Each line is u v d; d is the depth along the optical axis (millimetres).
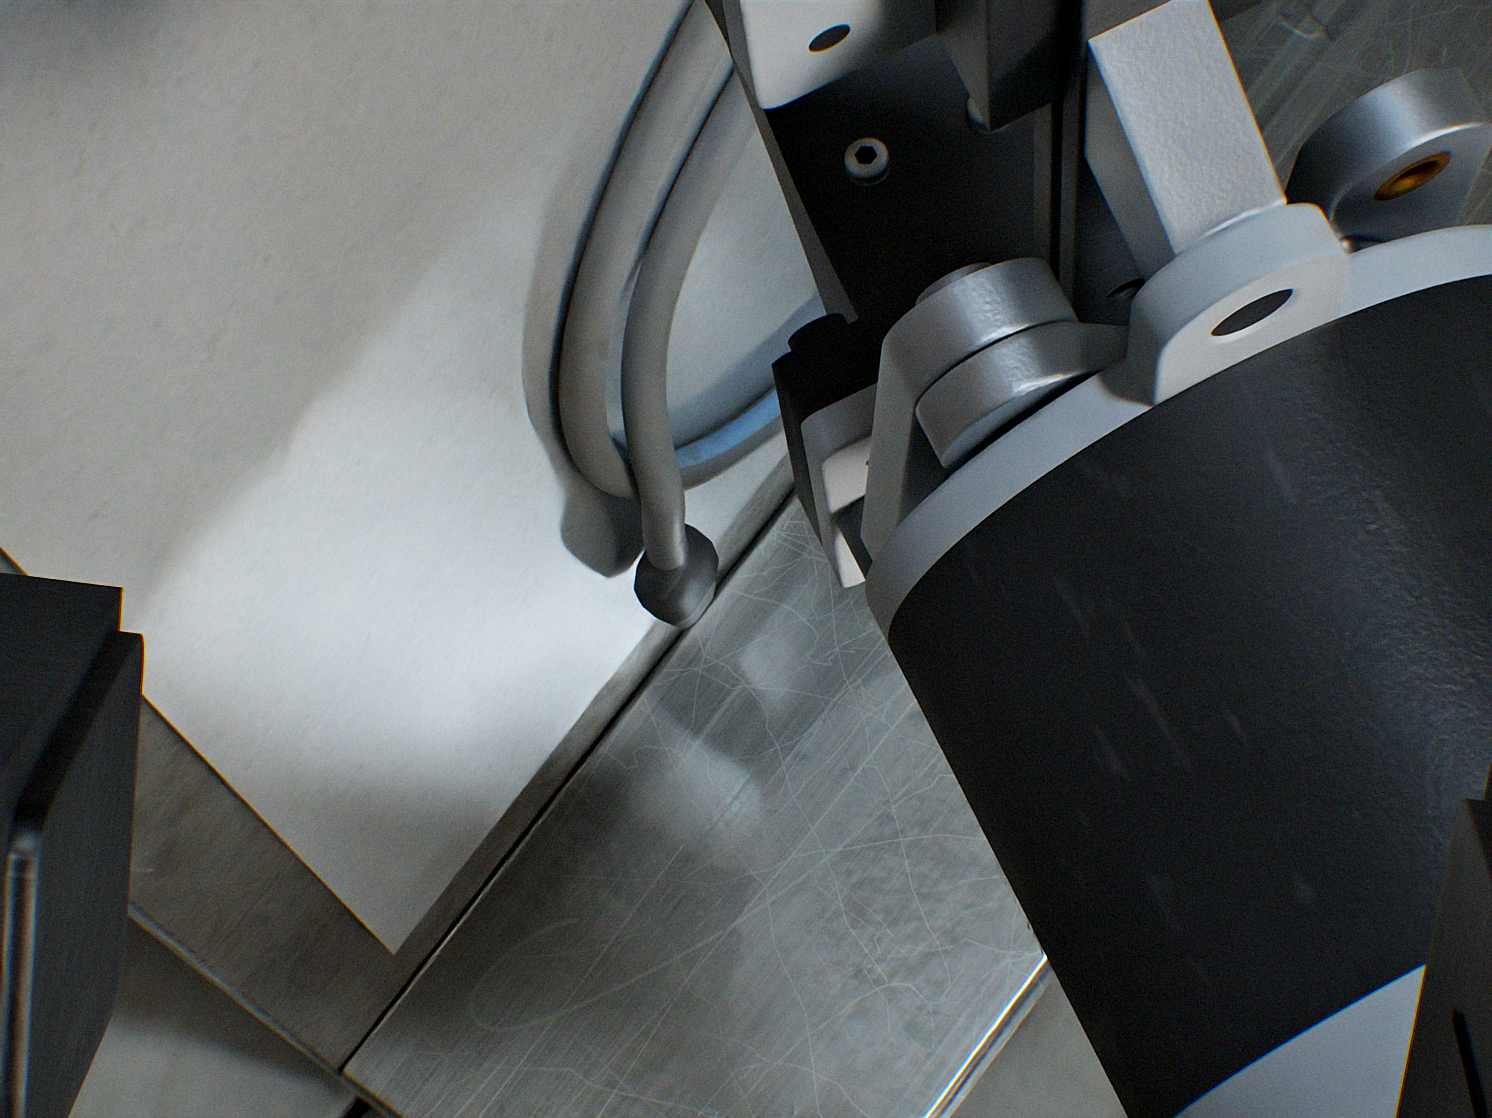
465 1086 693
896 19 258
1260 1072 263
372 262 493
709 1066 690
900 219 354
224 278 460
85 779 141
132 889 561
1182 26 249
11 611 146
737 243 604
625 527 641
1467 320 271
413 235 499
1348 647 261
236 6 423
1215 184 252
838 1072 687
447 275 516
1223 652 264
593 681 676
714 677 711
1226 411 266
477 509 578
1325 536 263
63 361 438
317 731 576
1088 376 270
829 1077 687
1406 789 259
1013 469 272
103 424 456
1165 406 267
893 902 695
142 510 479
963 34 253
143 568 490
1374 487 264
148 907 571
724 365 634
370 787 611
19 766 134
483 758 650
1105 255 288
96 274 432
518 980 698
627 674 702
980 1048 686
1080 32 246
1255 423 266
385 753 608
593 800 706
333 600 551
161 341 456
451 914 699
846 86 360
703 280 601
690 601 651
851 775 703
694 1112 688
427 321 519
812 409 338
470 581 594
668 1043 692
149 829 553
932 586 279
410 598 576
